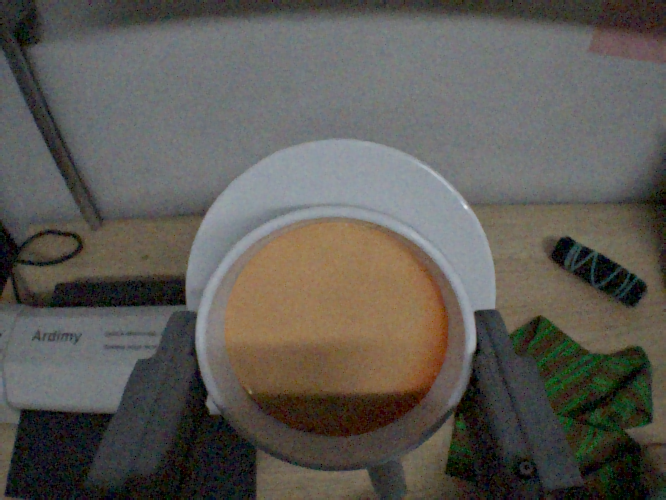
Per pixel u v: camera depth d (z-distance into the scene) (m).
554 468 0.097
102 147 0.506
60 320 0.409
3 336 0.393
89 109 0.464
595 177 0.593
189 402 0.133
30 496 0.343
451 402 0.139
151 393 0.119
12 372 0.378
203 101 0.473
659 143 0.546
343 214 0.132
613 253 0.573
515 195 0.614
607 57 0.447
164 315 0.417
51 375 0.380
